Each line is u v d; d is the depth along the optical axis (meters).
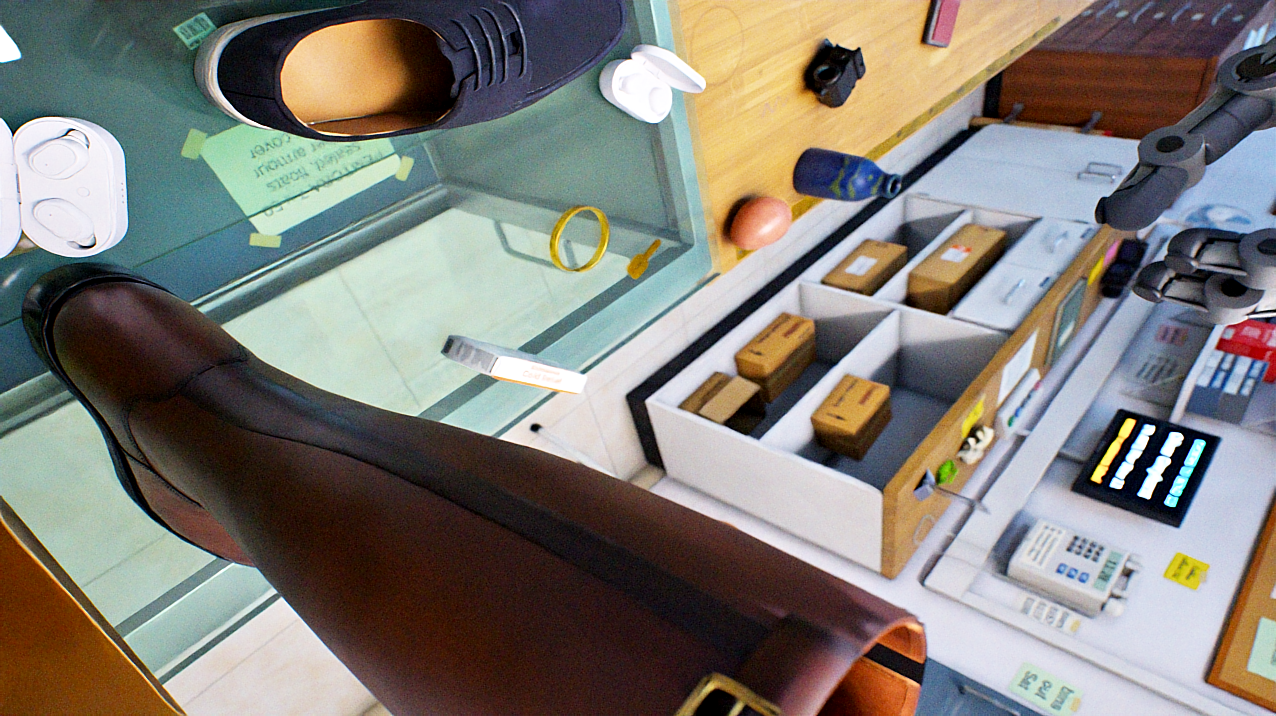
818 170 0.933
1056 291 2.485
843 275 2.904
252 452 0.274
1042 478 2.435
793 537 2.376
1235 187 3.690
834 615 0.162
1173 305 3.039
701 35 0.740
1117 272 2.884
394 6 0.412
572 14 0.523
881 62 1.020
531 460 0.222
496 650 0.172
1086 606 2.041
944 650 2.022
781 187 0.947
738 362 2.640
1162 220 3.100
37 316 0.379
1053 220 2.866
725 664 0.151
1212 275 0.247
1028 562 2.100
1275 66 0.245
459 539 0.191
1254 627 1.949
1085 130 3.441
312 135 0.391
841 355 2.913
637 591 0.166
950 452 2.141
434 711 0.188
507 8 0.469
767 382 2.624
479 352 0.579
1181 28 3.453
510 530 0.188
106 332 0.352
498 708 0.170
